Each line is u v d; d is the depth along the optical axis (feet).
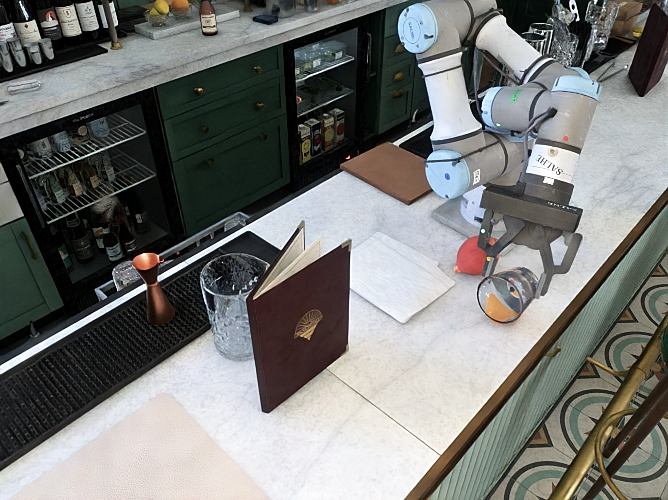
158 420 2.500
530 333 2.929
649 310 7.855
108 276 7.792
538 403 5.277
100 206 7.233
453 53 2.919
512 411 4.335
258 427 2.487
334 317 2.571
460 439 2.439
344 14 8.887
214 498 2.221
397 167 4.178
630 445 4.703
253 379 2.693
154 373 2.719
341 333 2.693
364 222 3.695
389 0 9.556
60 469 2.315
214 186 8.553
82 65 6.739
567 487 5.099
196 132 7.840
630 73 5.601
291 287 2.209
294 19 8.166
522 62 2.887
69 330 2.937
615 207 3.839
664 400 4.311
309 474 2.314
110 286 3.901
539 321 2.997
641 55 5.355
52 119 6.175
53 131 6.312
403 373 2.723
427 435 2.457
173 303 3.056
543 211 2.281
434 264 3.329
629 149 4.480
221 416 2.531
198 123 7.796
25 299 6.976
